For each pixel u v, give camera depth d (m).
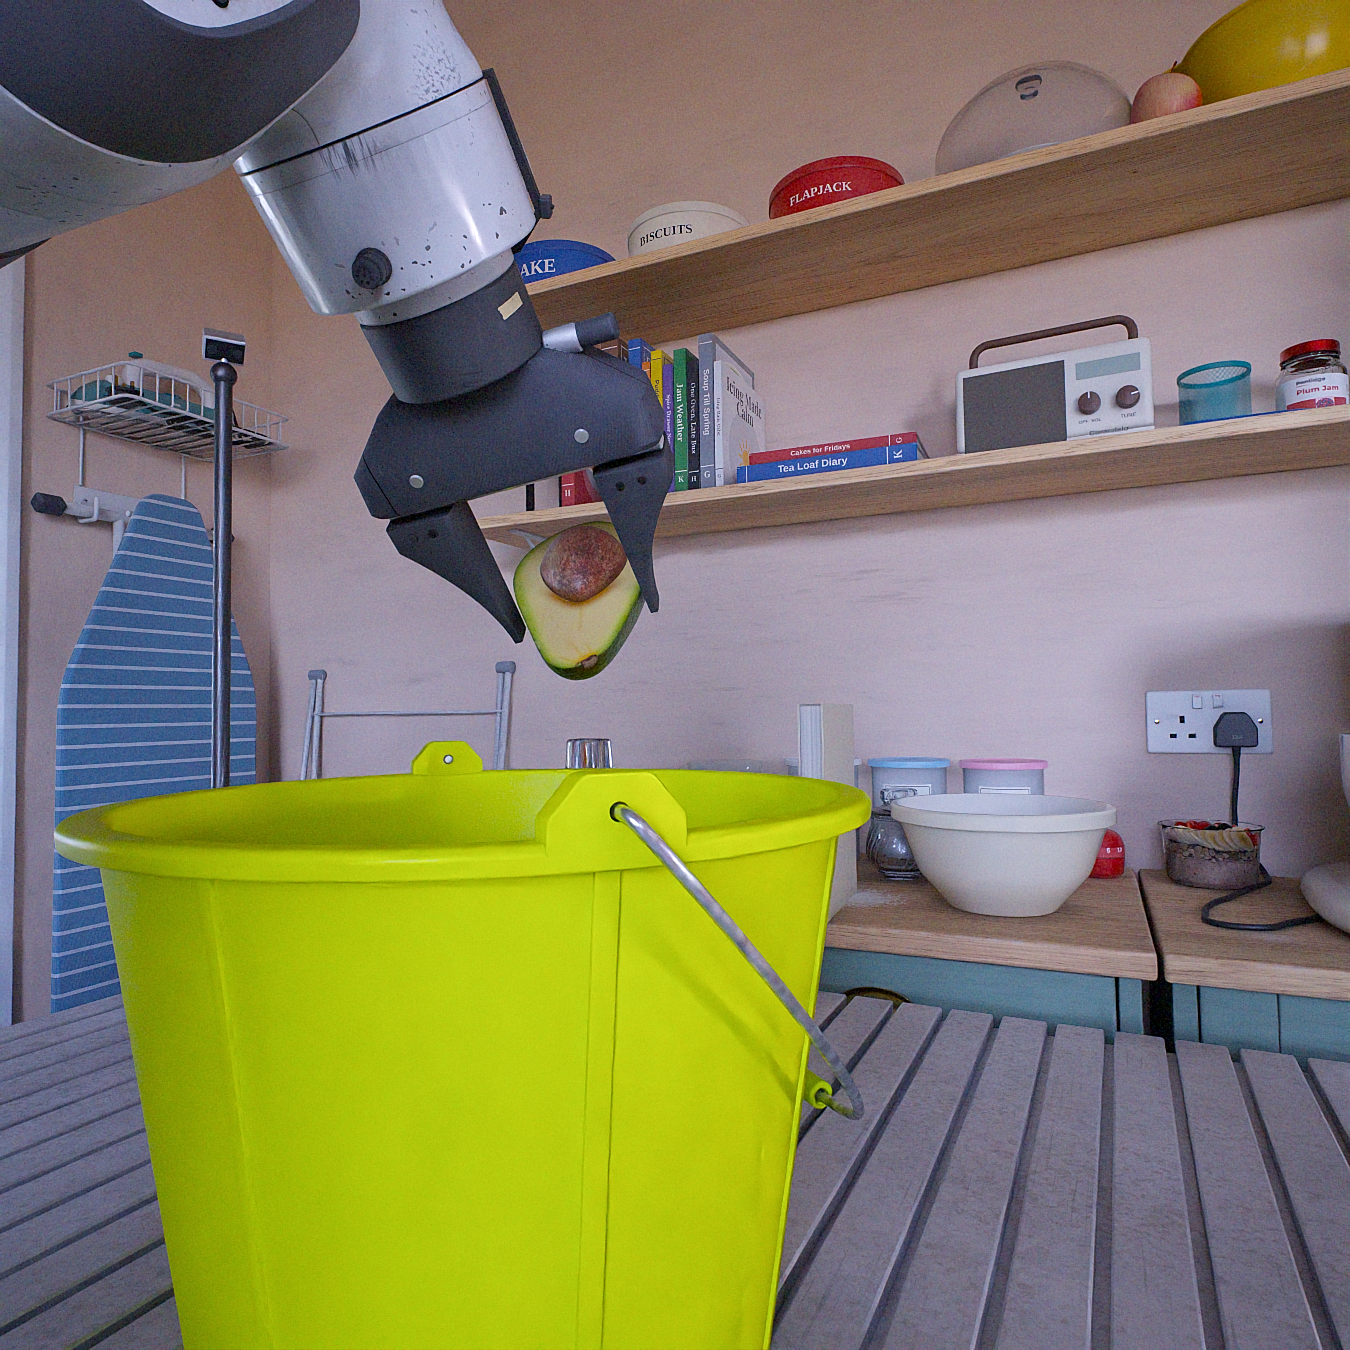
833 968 0.950
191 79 0.194
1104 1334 0.409
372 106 0.259
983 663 1.319
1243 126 0.999
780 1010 0.313
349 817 0.500
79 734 1.479
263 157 0.267
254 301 1.960
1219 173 1.087
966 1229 0.472
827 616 1.424
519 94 1.722
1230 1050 0.795
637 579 0.399
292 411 1.961
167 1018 0.275
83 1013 0.838
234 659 1.751
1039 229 1.210
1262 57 1.007
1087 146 1.041
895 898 1.038
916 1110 0.612
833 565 1.422
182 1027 0.271
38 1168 0.550
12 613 1.482
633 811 0.242
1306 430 0.988
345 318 1.902
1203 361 1.209
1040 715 1.283
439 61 0.267
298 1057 0.255
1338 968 0.743
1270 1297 0.415
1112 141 1.030
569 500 1.399
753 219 1.502
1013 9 1.331
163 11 0.184
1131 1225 0.474
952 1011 0.809
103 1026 0.803
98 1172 0.545
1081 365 1.137
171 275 1.782
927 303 1.372
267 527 1.972
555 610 0.412
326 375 1.920
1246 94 0.974
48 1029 0.803
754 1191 0.313
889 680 1.378
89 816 0.326
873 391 1.403
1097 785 1.248
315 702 1.872
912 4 1.397
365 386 1.870
